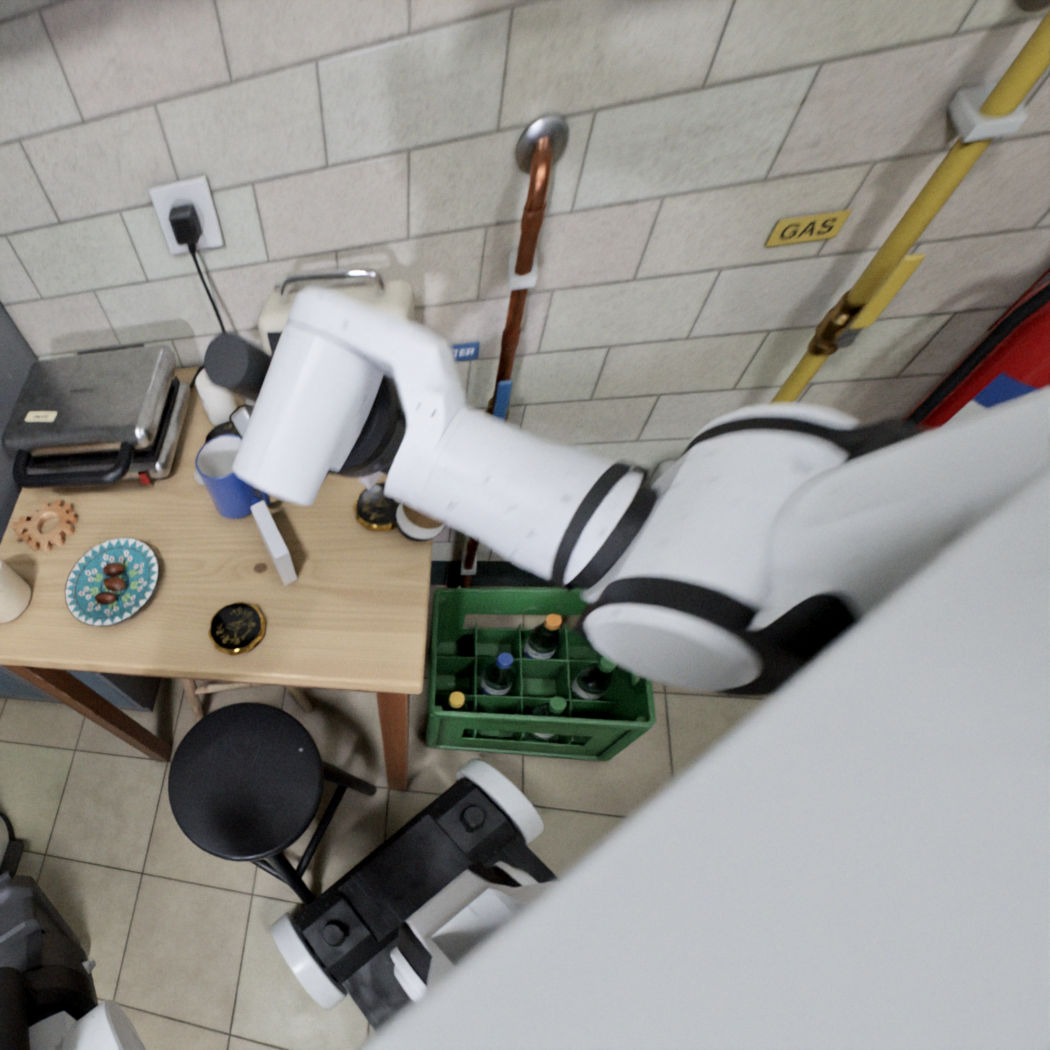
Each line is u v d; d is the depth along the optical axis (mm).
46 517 951
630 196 683
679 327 813
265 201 756
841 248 695
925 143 598
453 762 1355
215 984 1303
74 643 840
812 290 742
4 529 1009
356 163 700
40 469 946
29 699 1737
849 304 699
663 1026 52
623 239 725
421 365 321
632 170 660
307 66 626
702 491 277
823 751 64
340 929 1054
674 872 64
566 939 65
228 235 804
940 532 191
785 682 261
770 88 581
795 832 59
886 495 210
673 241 718
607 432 998
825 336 735
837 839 55
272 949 1300
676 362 861
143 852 1469
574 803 1255
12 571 861
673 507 286
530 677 1365
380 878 1121
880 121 589
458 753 1360
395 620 720
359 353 354
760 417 274
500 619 1462
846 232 679
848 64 557
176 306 918
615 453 1037
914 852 50
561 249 748
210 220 779
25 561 932
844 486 230
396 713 840
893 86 565
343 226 768
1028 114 567
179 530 872
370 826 1348
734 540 260
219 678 779
